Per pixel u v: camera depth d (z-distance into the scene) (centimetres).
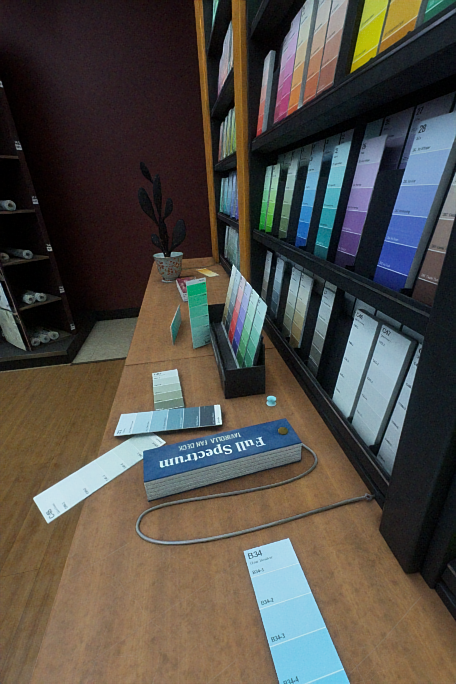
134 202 277.6
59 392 203.1
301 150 63.7
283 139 58.5
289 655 25.4
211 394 58.4
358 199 39.7
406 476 28.5
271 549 32.9
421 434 25.9
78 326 272.3
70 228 277.8
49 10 221.1
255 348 55.2
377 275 34.6
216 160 143.9
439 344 23.0
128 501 38.9
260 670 25.1
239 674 25.0
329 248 44.4
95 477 42.2
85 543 34.6
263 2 58.0
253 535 34.5
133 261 298.2
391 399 36.7
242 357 62.7
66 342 243.4
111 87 242.8
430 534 28.3
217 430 49.6
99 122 250.4
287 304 70.2
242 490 39.2
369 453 38.6
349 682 24.4
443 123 26.7
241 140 77.3
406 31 27.6
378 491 37.3
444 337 22.4
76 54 232.2
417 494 27.3
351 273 38.0
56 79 235.9
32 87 235.6
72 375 221.7
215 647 26.4
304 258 51.5
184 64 244.5
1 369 231.1
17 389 208.6
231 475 40.8
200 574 31.3
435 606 28.4
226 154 117.5
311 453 44.6
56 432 168.8
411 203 30.0
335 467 42.2
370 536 33.9
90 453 154.0
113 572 31.8
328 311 51.2
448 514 26.0
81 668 25.7
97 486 40.9
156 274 146.6
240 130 77.2
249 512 36.9
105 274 298.8
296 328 64.9
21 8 218.7
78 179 263.7
